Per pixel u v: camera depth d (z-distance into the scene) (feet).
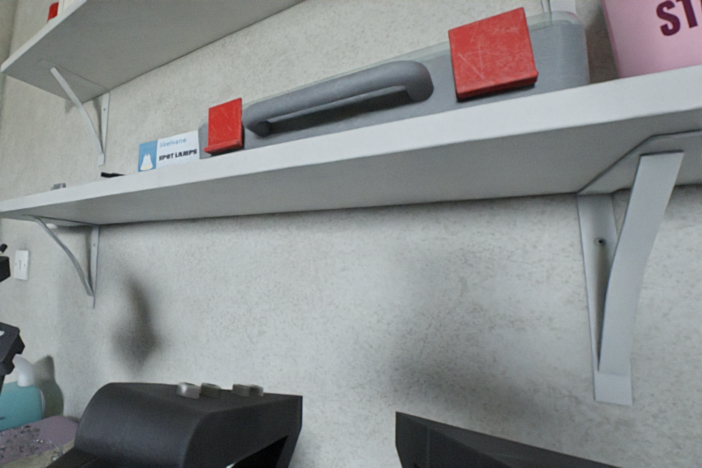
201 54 2.133
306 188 1.111
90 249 2.636
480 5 1.190
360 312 1.345
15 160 3.846
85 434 0.174
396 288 1.272
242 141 1.092
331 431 1.347
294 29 1.716
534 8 1.079
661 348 0.802
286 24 1.751
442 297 1.169
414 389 1.183
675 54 0.583
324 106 0.914
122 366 2.224
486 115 0.621
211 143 1.141
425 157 0.746
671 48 0.588
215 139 1.131
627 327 0.797
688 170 0.695
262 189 1.158
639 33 0.640
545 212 1.010
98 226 2.590
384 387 1.248
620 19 0.679
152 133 2.339
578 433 0.886
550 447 0.921
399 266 1.276
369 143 0.762
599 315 0.890
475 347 1.085
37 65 2.415
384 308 1.290
